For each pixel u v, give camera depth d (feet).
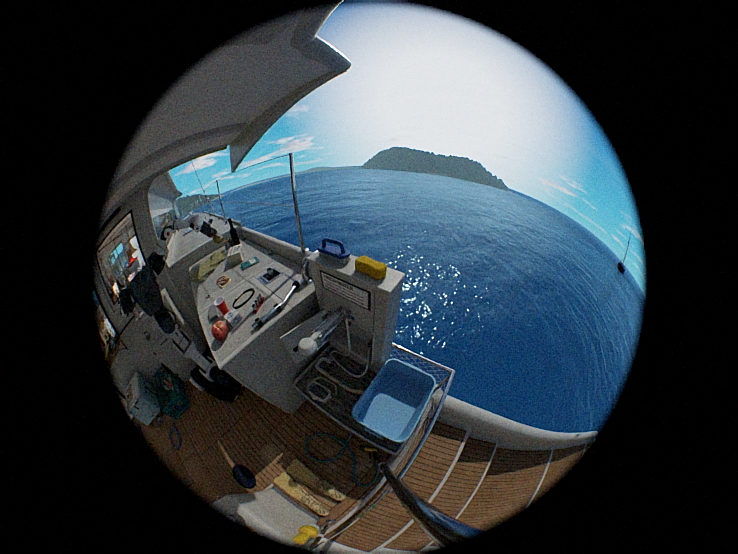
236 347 1.903
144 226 1.661
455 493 1.831
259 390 2.339
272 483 1.556
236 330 2.141
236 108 1.337
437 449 3.140
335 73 1.158
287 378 2.989
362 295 2.139
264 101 1.553
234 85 0.651
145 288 1.303
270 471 1.877
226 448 1.920
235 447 2.095
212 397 3.119
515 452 2.629
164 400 1.644
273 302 2.696
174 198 7.144
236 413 3.025
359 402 2.347
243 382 1.996
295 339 2.588
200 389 2.928
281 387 2.877
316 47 0.498
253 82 0.815
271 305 2.637
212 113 1.021
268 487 1.388
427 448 3.225
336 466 2.421
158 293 1.701
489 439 3.354
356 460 2.606
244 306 2.569
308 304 2.973
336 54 0.736
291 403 3.320
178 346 2.445
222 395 2.963
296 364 3.142
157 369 2.253
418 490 2.027
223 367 1.634
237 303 2.612
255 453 2.199
